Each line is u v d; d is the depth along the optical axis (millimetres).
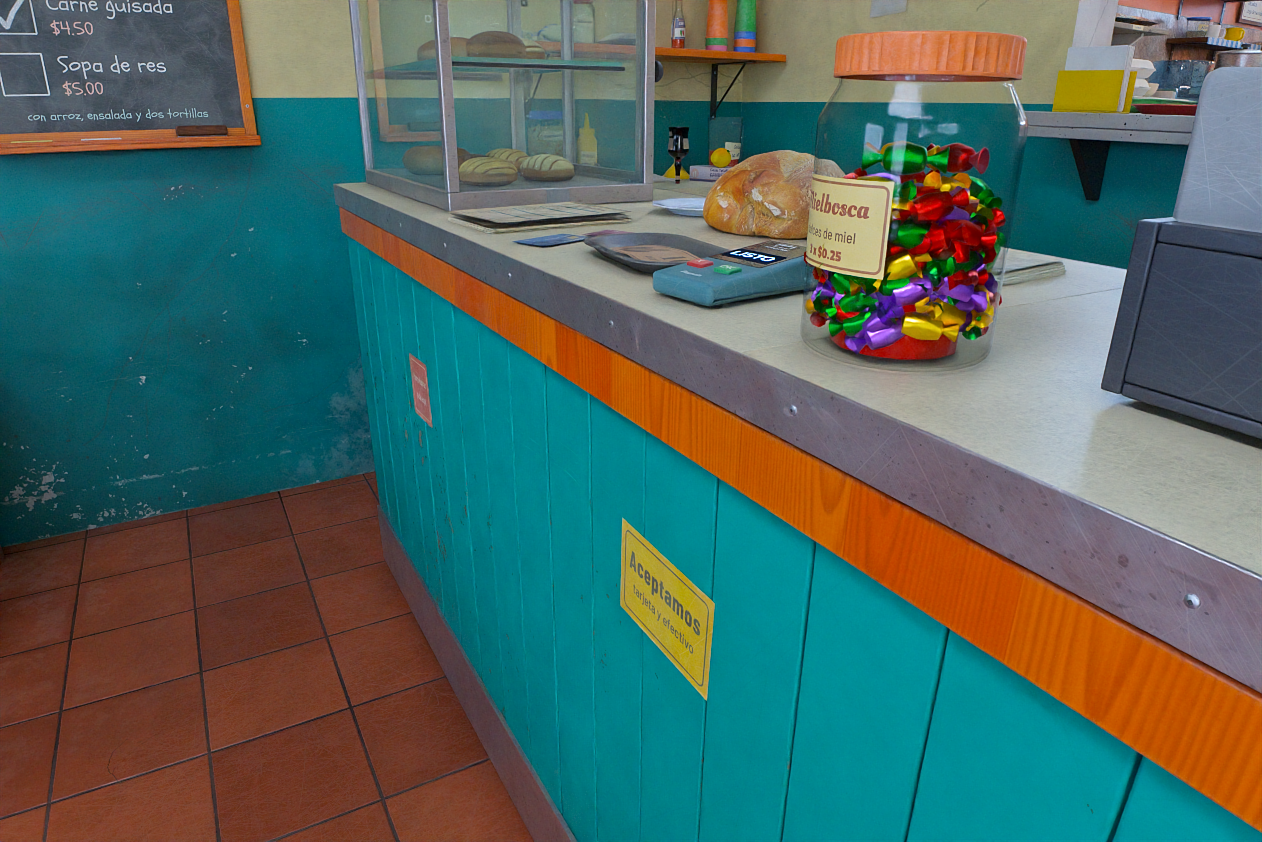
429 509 1445
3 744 1374
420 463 1442
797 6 2391
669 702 721
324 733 1426
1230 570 274
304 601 1812
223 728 1431
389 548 1872
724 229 1002
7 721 1428
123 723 1435
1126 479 340
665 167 2639
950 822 437
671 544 664
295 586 1869
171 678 1555
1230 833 302
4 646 1632
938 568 400
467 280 983
